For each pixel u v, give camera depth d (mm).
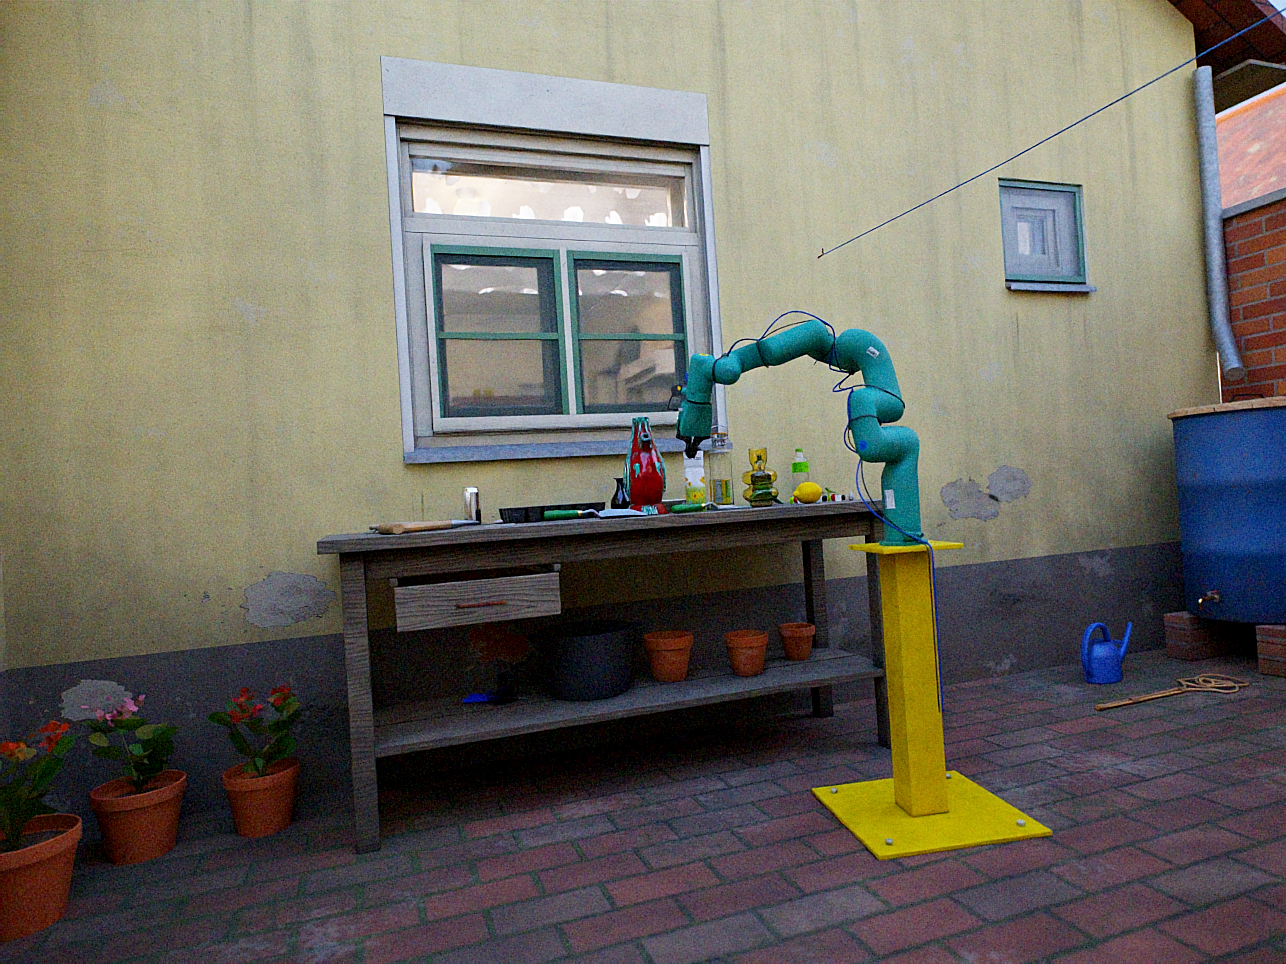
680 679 2656
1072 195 3800
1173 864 1771
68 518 2372
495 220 2902
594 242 3000
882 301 3360
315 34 2649
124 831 2101
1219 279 3915
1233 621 3362
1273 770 2263
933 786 2084
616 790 2428
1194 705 2908
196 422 2493
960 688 3340
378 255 2691
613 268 3012
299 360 2598
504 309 2870
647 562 2972
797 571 3181
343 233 2656
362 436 2654
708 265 3105
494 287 2860
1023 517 3571
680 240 3117
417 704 2564
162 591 2446
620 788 2442
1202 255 4008
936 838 1943
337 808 2424
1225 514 3362
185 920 1799
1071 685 3279
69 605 2365
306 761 2564
